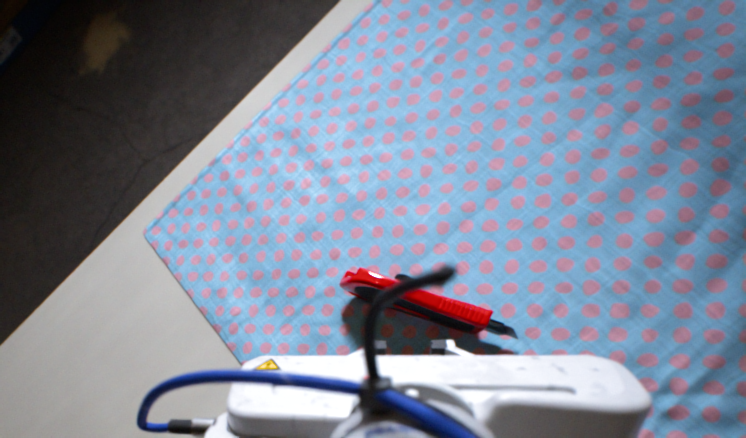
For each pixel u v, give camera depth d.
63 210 1.310
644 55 0.365
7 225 1.383
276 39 1.144
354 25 0.461
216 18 1.222
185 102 1.215
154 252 0.506
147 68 1.281
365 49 0.452
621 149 0.360
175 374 0.472
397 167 0.422
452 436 0.127
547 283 0.364
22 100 1.448
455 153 0.405
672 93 0.354
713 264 0.329
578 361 0.206
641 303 0.340
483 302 0.378
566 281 0.360
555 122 0.380
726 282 0.325
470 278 0.385
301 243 0.444
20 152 1.413
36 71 1.446
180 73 1.236
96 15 1.388
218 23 1.217
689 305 0.330
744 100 0.337
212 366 0.459
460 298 0.385
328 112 0.456
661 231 0.343
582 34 0.384
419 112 0.423
